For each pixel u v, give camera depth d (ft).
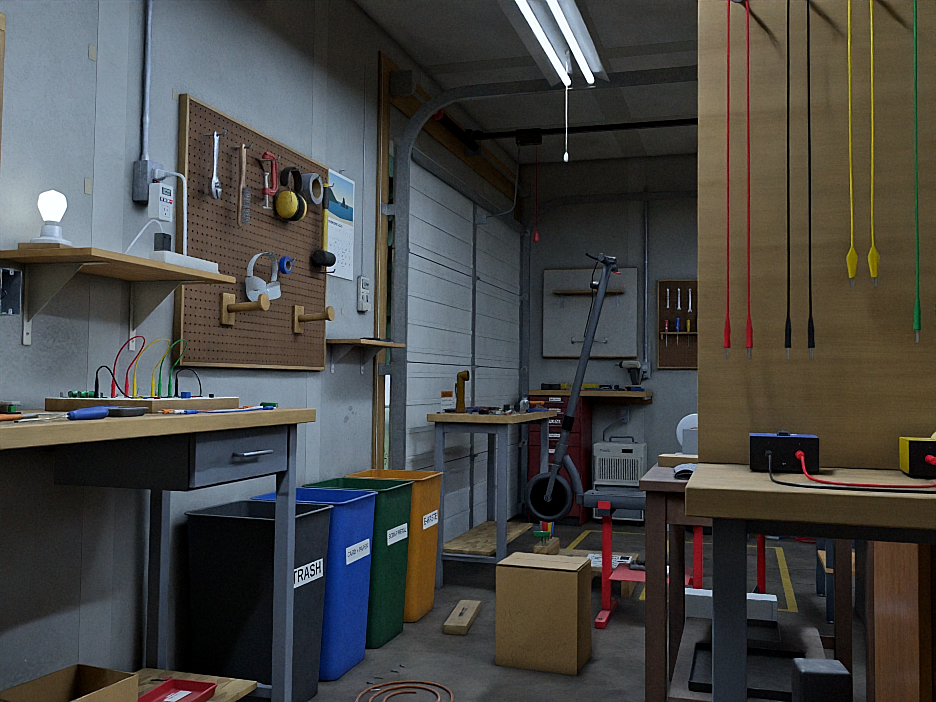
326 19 11.911
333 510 9.533
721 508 3.437
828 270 4.353
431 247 15.274
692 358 20.752
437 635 11.305
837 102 4.376
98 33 7.679
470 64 15.272
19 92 6.839
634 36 13.952
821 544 13.741
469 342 17.440
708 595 10.287
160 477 6.546
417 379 14.632
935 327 4.204
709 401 4.487
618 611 12.597
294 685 8.663
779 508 3.376
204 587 8.592
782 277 4.413
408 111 14.744
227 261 9.465
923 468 3.853
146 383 8.297
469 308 17.409
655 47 14.393
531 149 20.842
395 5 12.905
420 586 12.012
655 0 12.628
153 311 8.397
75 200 7.414
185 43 8.887
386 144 13.826
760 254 4.448
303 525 8.720
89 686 6.701
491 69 15.505
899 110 4.293
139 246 8.202
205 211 9.077
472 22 13.484
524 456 21.536
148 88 8.225
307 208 11.215
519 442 21.275
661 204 21.200
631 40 14.117
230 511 9.405
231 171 9.544
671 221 21.114
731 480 3.699
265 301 9.303
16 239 6.809
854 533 4.132
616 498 12.102
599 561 13.945
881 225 4.293
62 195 6.753
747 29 4.398
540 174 22.093
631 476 20.063
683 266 20.985
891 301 4.265
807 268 4.381
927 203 4.239
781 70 4.460
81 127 7.482
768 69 4.478
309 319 10.844
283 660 7.720
